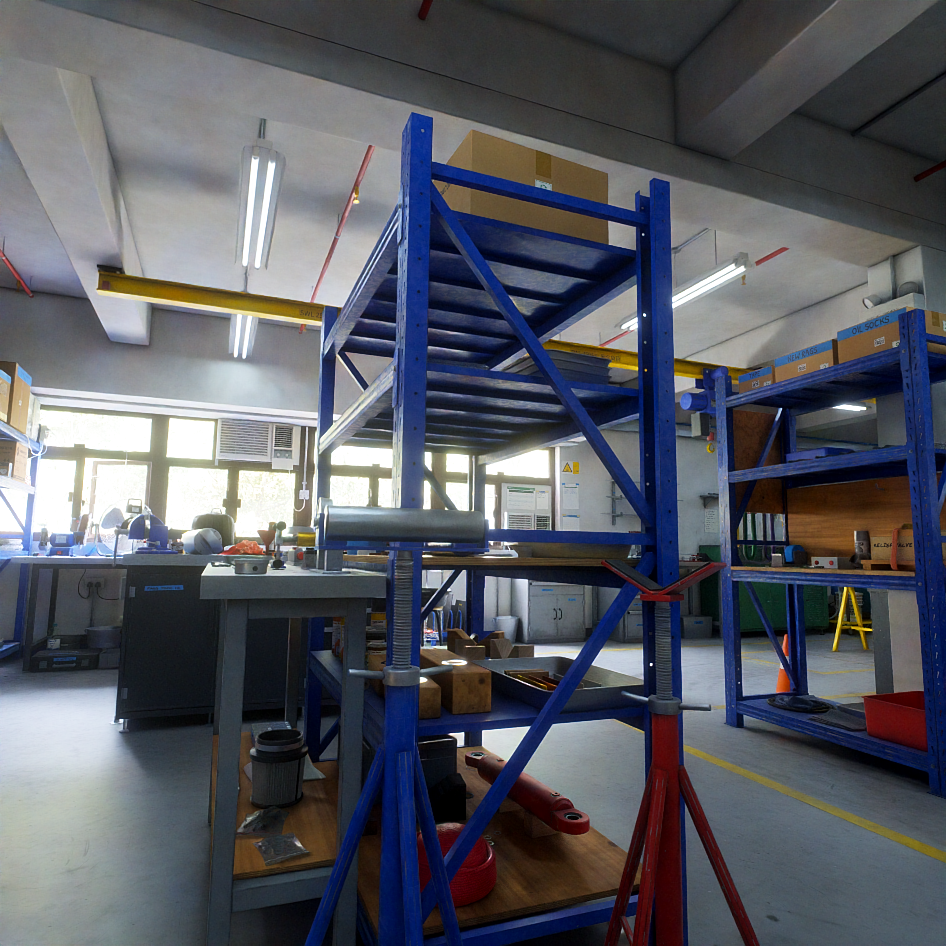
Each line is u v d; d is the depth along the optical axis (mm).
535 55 2559
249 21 2145
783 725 3257
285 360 6059
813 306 5385
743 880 1861
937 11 2497
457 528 1059
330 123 2449
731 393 3788
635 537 1553
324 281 5076
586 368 1688
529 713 1498
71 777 2614
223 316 5869
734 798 2495
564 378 1658
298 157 3484
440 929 1336
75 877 1821
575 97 2609
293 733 1696
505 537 1428
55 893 1735
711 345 6466
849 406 7353
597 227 1740
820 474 3737
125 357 5562
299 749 1631
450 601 6423
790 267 4709
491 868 1468
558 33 2612
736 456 3849
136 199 3927
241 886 1231
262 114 2405
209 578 1219
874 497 3377
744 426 3897
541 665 1975
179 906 1681
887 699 2985
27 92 2520
